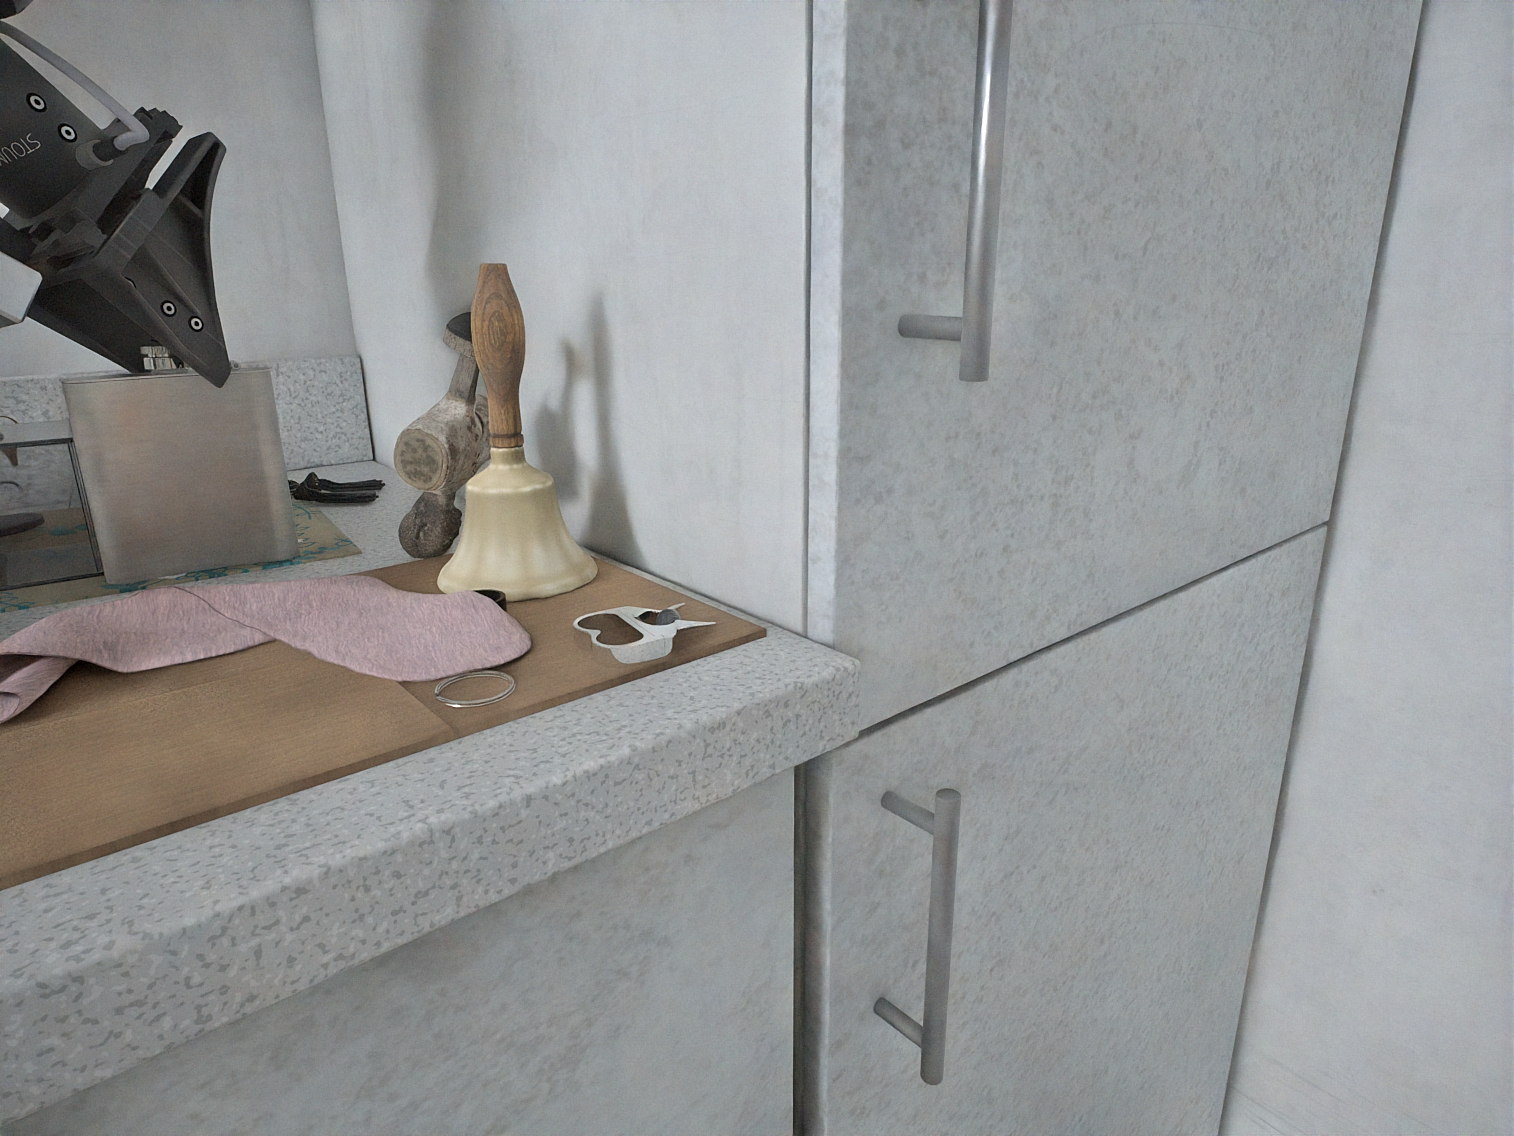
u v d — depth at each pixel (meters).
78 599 0.488
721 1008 0.433
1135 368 0.543
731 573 0.471
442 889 0.297
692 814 0.392
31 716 0.353
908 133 0.385
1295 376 0.695
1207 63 0.520
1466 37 0.702
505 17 0.525
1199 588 0.669
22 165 0.425
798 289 0.395
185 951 0.250
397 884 0.287
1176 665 0.673
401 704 0.360
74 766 0.317
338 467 0.804
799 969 0.497
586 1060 0.385
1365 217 0.713
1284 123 0.594
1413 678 0.814
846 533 0.415
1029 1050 0.659
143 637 0.417
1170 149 0.515
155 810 0.291
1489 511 0.750
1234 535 0.688
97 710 0.357
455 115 0.592
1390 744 0.839
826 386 0.397
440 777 0.317
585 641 0.406
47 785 0.306
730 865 0.415
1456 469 0.761
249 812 0.297
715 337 0.443
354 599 0.461
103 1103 0.267
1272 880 0.946
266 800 0.302
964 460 0.458
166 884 0.263
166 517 0.512
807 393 0.407
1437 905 0.837
